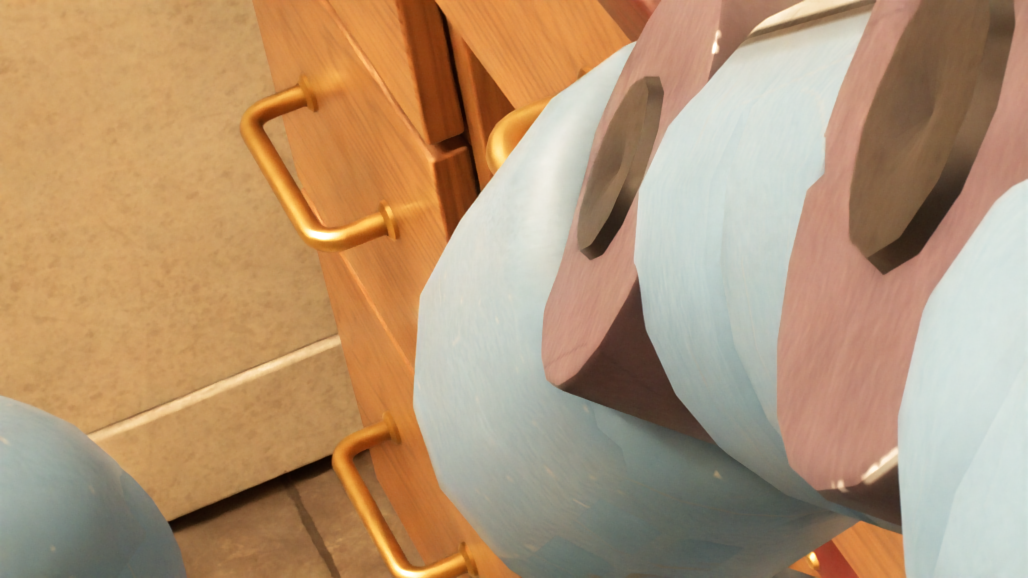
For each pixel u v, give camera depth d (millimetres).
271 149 1103
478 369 101
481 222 101
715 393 77
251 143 1109
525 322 96
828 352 58
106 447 1451
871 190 57
